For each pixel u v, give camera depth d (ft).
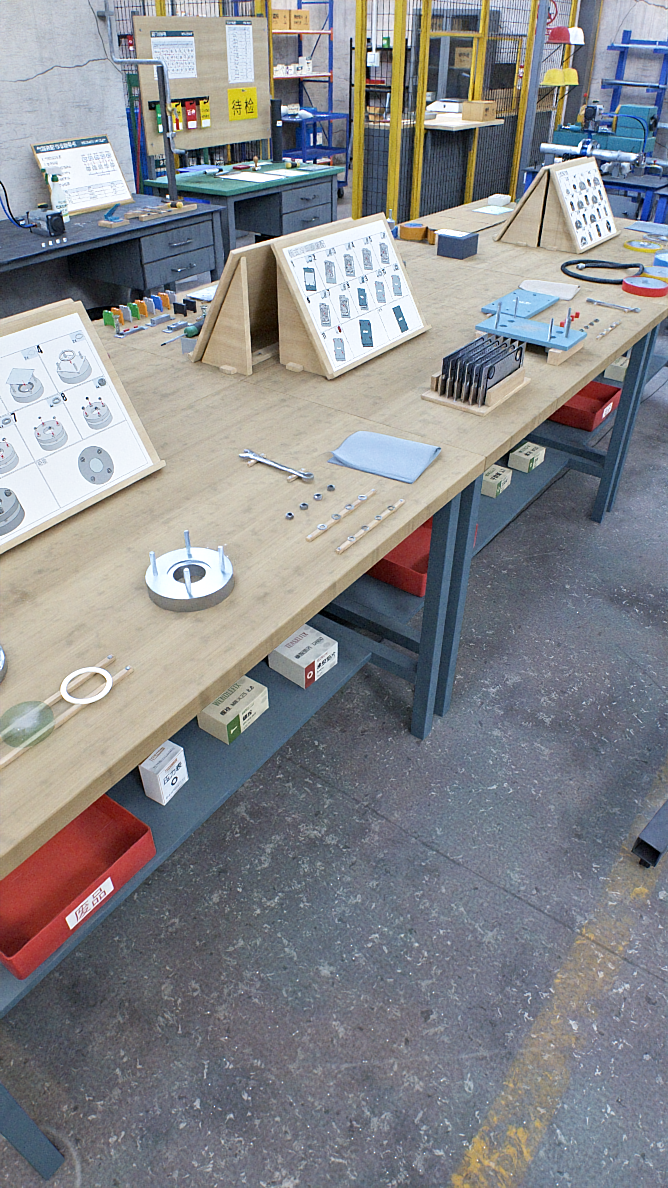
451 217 10.826
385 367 6.062
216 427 5.150
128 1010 4.550
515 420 5.286
